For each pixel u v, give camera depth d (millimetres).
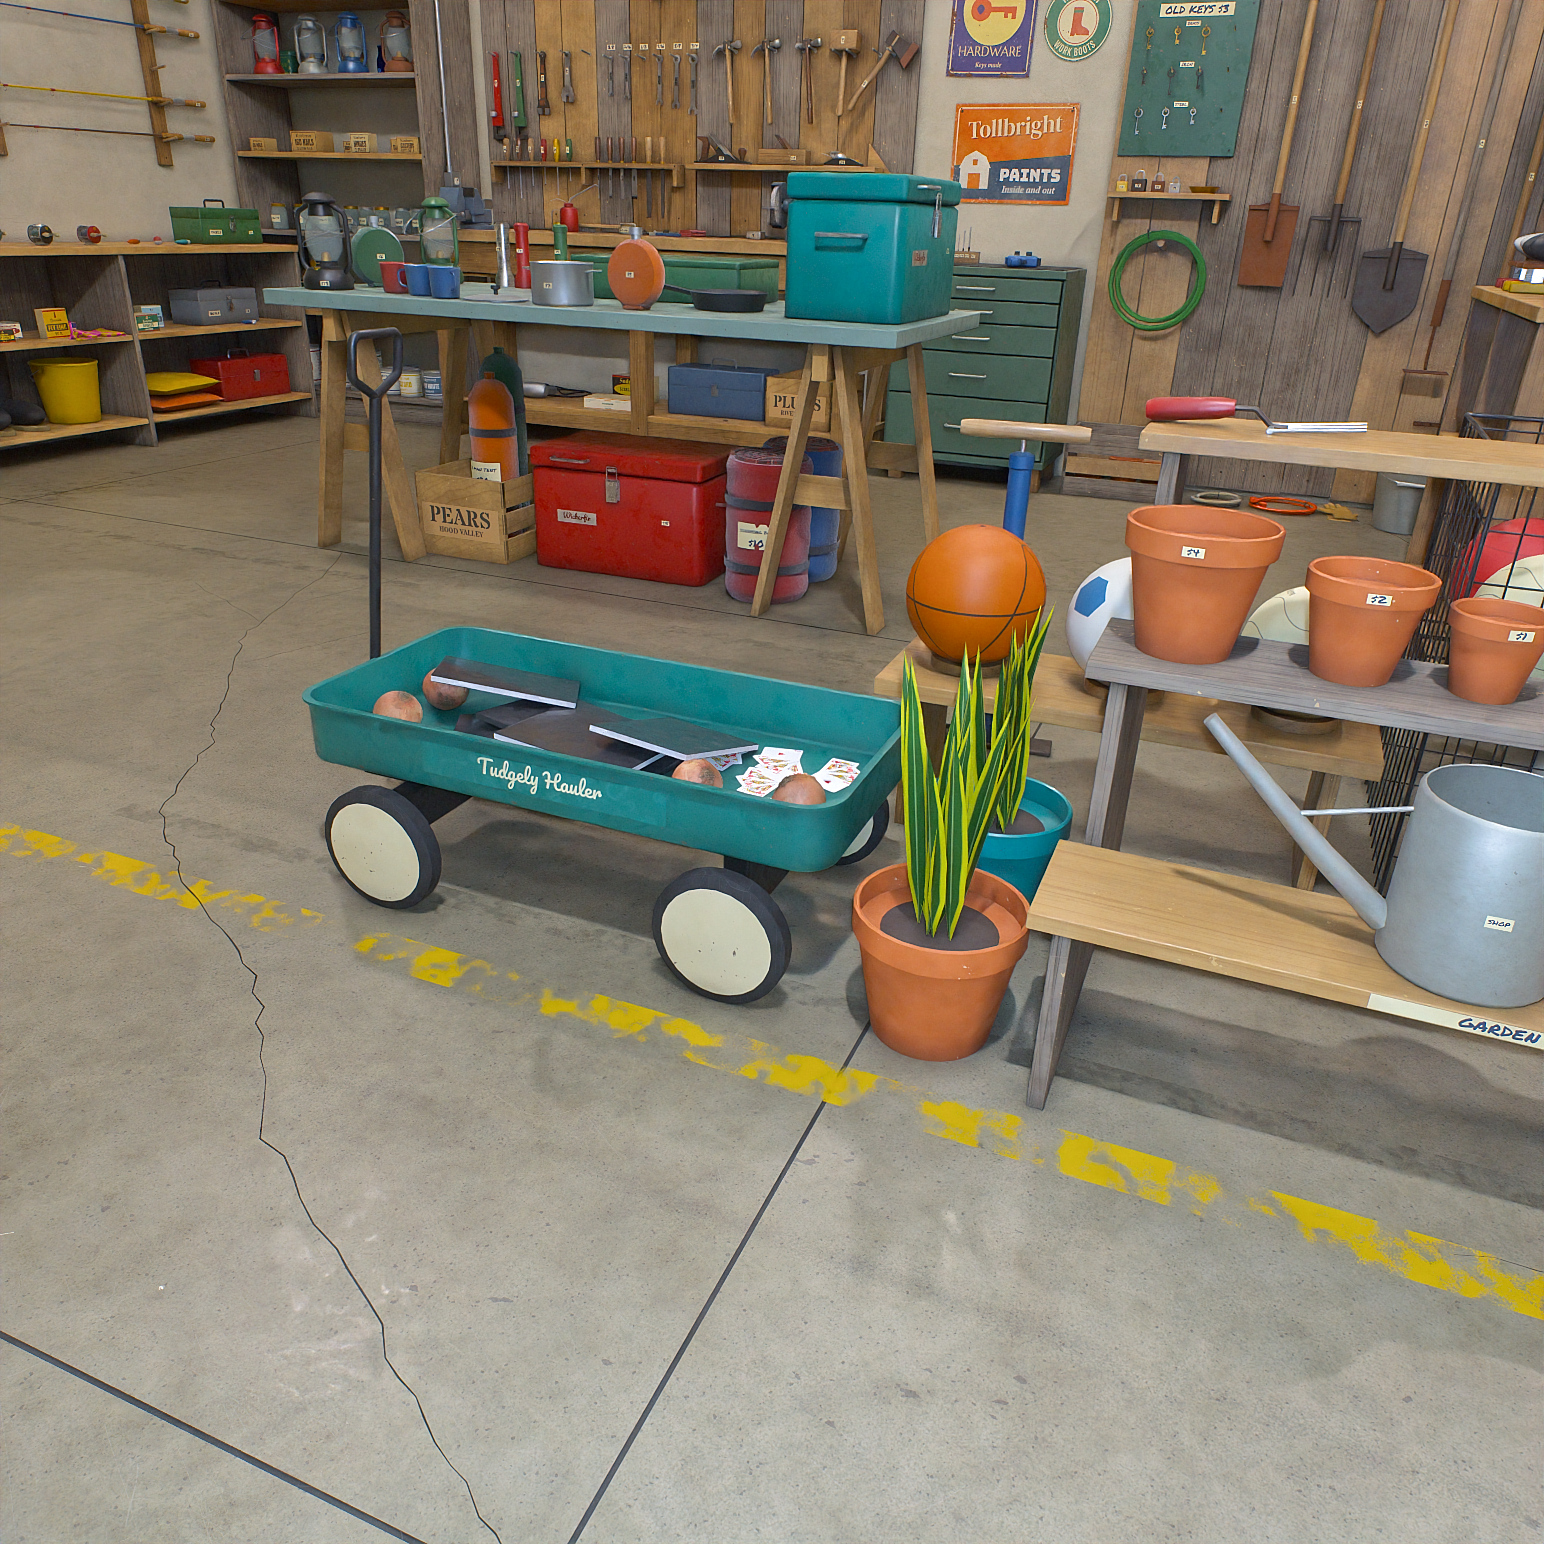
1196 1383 1123
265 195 5934
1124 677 1407
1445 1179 1377
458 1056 1522
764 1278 1219
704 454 3442
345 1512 988
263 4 5554
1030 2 4560
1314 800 1894
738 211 5281
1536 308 2278
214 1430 1050
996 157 4811
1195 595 1366
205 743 2373
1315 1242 1285
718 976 1617
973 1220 1298
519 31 5352
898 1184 1343
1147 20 4412
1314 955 1289
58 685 2629
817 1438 1061
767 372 5180
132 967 1676
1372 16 4165
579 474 3466
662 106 5233
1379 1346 1167
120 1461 1022
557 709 1882
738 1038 1573
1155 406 1549
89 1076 1466
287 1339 1136
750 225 5284
